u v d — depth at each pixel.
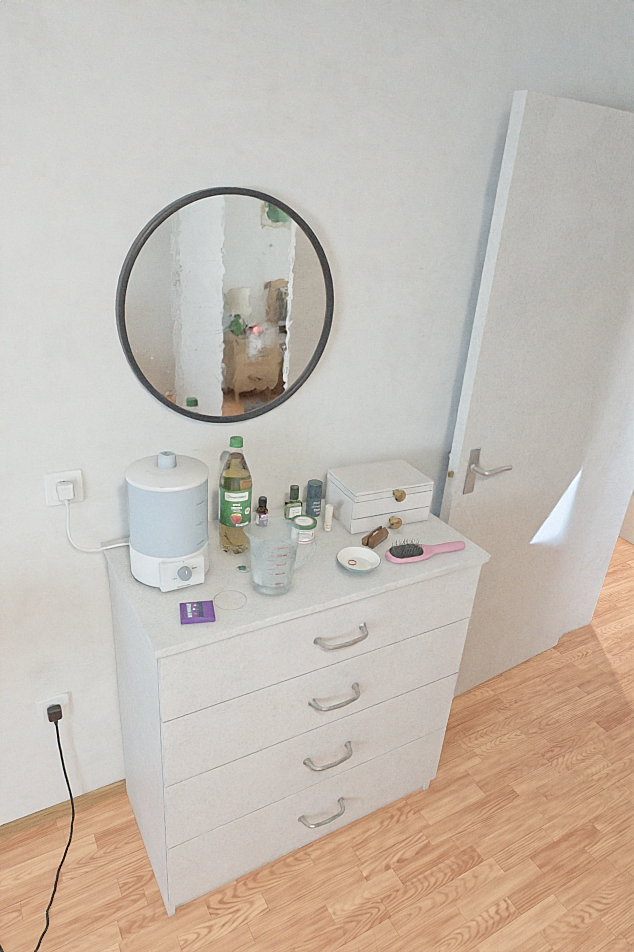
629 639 2.871
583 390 2.110
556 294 1.835
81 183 1.261
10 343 1.315
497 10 1.551
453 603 1.692
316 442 1.816
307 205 1.513
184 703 1.353
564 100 1.558
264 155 1.415
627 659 2.744
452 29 1.514
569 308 1.895
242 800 1.587
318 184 1.505
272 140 1.411
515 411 1.947
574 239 1.784
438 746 1.961
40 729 1.746
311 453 1.823
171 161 1.326
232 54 1.301
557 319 1.883
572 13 1.659
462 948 1.648
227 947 1.611
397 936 1.663
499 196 1.601
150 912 1.673
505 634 2.482
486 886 1.800
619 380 2.210
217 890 1.737
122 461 1.545
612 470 2.519
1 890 1.697
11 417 1.375
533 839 1.942
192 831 1.540
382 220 1.630
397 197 1.624
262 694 1.464
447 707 1.893
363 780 1.827
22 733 1.722
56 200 1.251
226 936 1.634
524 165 1.570
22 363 1.342
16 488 1.443
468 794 2.071
